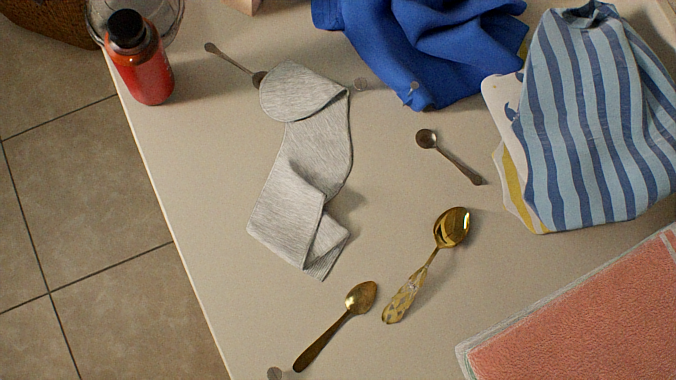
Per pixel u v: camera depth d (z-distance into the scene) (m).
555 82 0.633
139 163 1.574
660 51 0.679
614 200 0.592
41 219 1.512
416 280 0.635
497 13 0.719
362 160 0.675
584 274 0.669
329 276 0.641
